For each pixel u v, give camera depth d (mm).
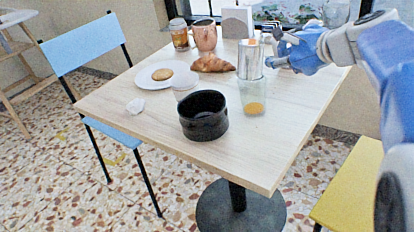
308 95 771
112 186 1637
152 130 757
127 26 2106
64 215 1527
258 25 1613
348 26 455
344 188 853
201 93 722
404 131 200
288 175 1504
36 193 1688
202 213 1387
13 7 2418
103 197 1583
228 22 1108
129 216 1457
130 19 2043
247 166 607
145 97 895
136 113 824
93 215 1497
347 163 924
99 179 1697
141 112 832
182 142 700
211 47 1068
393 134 223
